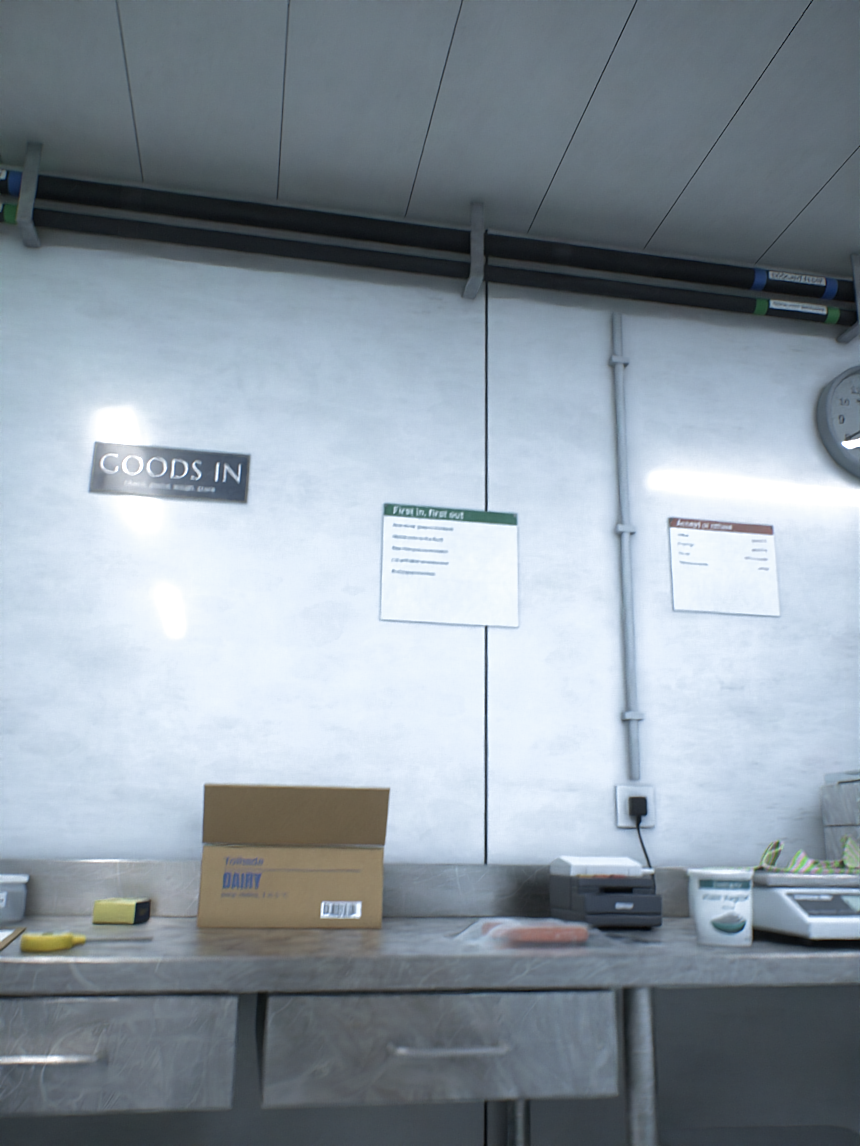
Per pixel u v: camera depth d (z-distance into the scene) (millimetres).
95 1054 1110
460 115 1997
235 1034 1174
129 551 1996
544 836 2006
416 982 1221
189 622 1982
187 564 2012
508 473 2204
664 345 2373
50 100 1973
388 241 2231
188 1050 1160
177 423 2087
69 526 1986
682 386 2352
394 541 2106
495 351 2280
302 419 2143
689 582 2215
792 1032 1999
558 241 2393
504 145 2080
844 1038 2016
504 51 1835
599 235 2380
